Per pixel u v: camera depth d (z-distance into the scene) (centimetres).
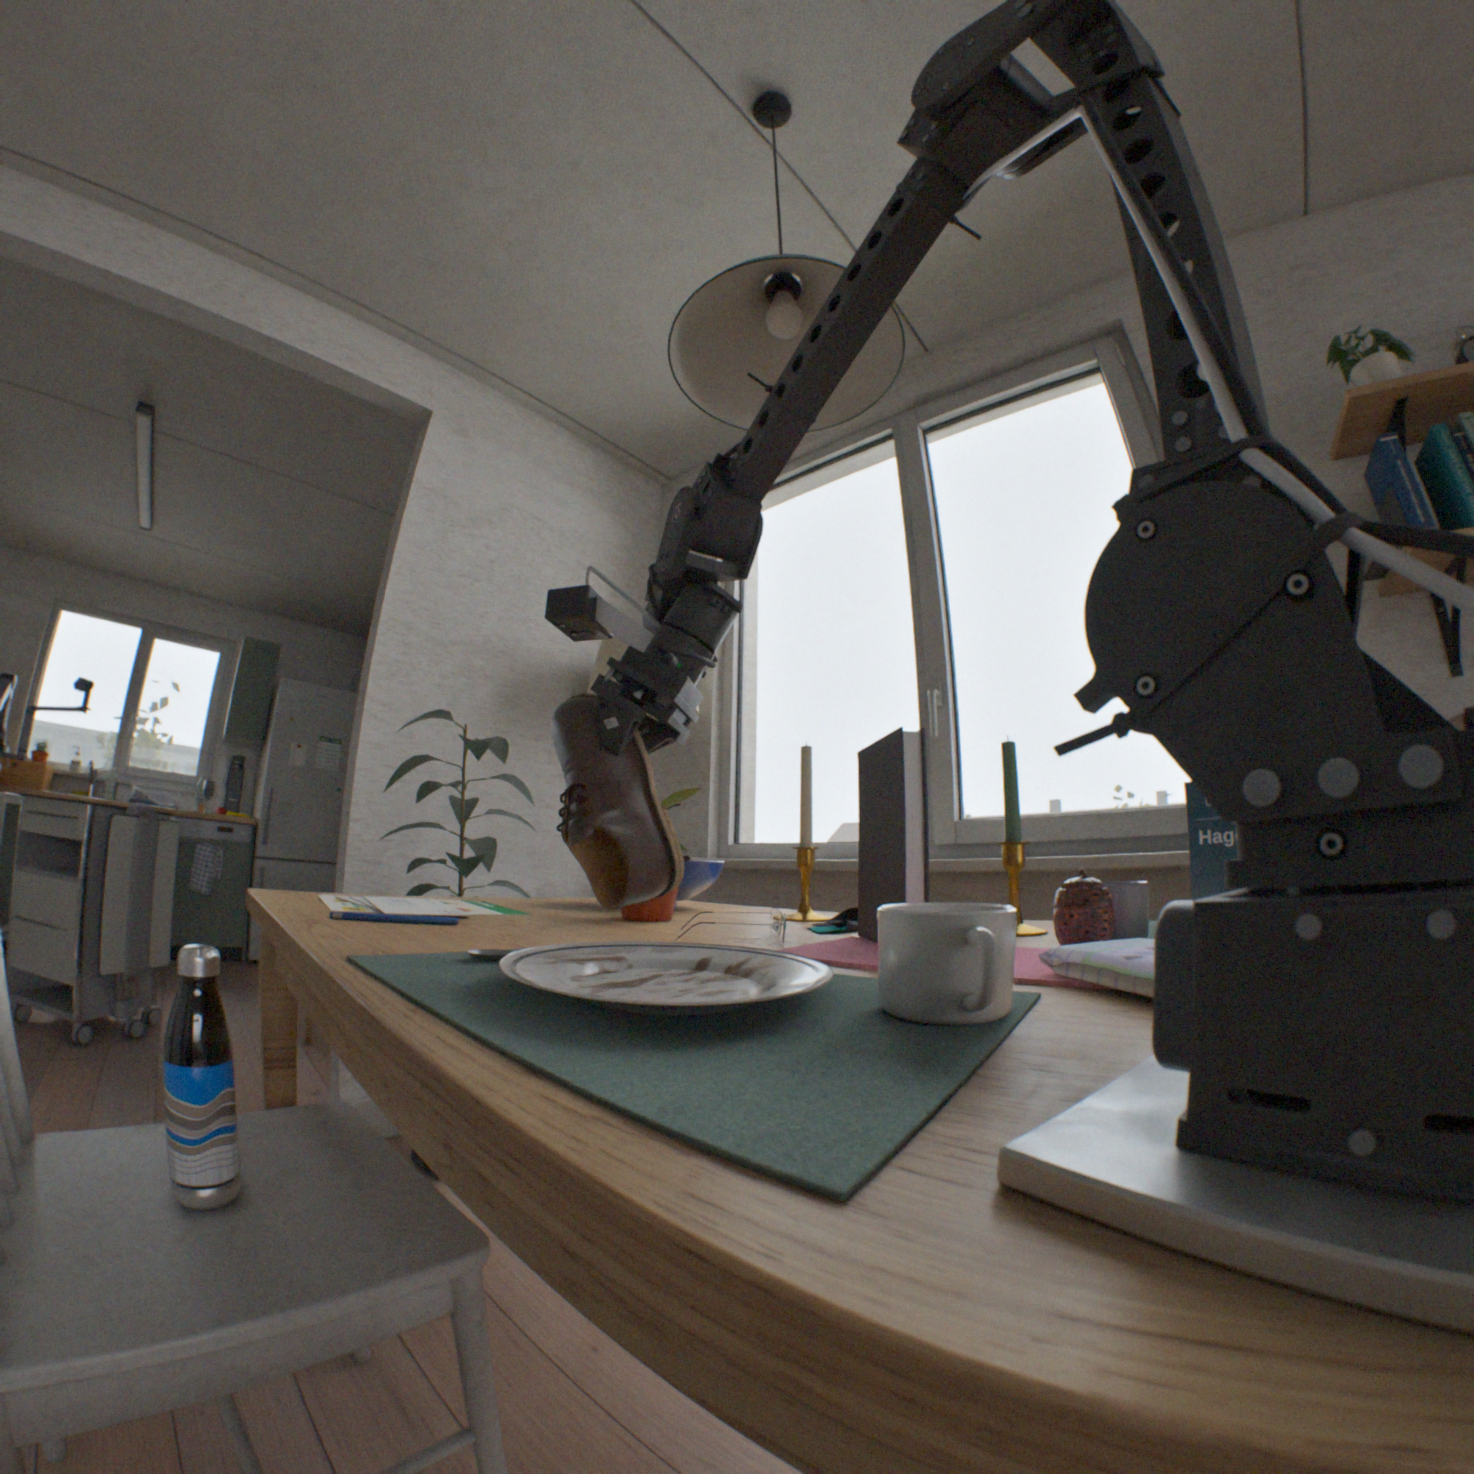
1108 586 16.2
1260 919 10.5
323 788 337.8
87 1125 92.5
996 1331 7.3
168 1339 21.7
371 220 113.8
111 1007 146.2
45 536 231.5
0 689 188.2
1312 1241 6.3
